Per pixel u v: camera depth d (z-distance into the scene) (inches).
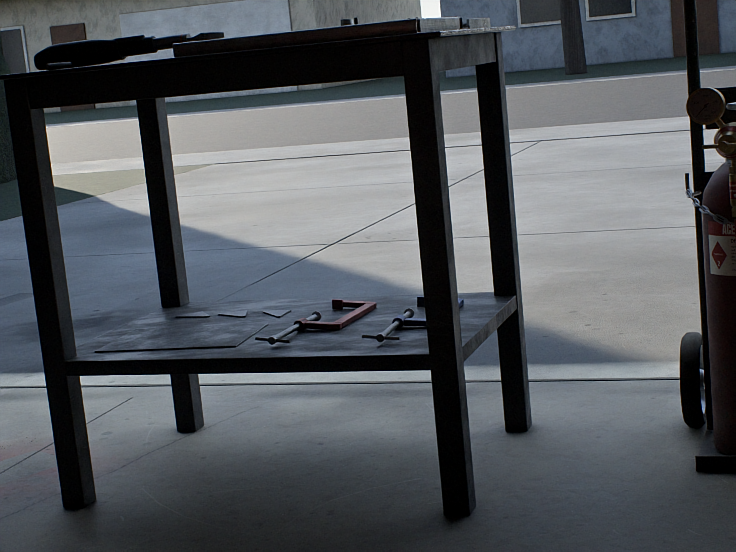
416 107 91.37
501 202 111.62
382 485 104.35
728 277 98.61
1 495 111.28
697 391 107.28
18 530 102.19
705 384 108.21
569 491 98.87
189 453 118.02
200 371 100.48
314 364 97.45
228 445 119.30
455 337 93.90
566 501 96.84
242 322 112.53
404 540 92.34
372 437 117.43
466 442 95.63
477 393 128.52
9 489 112.71
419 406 125.94
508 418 114.99
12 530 102.33
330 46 91.24
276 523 98.18
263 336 106.05
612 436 111.02
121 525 101.04
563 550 87.81
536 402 123.40
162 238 122.08
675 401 119.34
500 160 110.98
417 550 90.29
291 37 93.43
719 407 101.63
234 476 110.25
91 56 102.83
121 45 102.25
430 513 97.12
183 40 100.98
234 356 99.91
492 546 89.70
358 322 107.86
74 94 99.49
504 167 110.98
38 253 102.84
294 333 106.04
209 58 94.16
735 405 100.20
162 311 121.23
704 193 100.16
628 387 125.42
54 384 104.62
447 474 95.74
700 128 104.52
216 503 103.94
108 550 96.02
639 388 124.71
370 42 90.31
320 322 106.36
